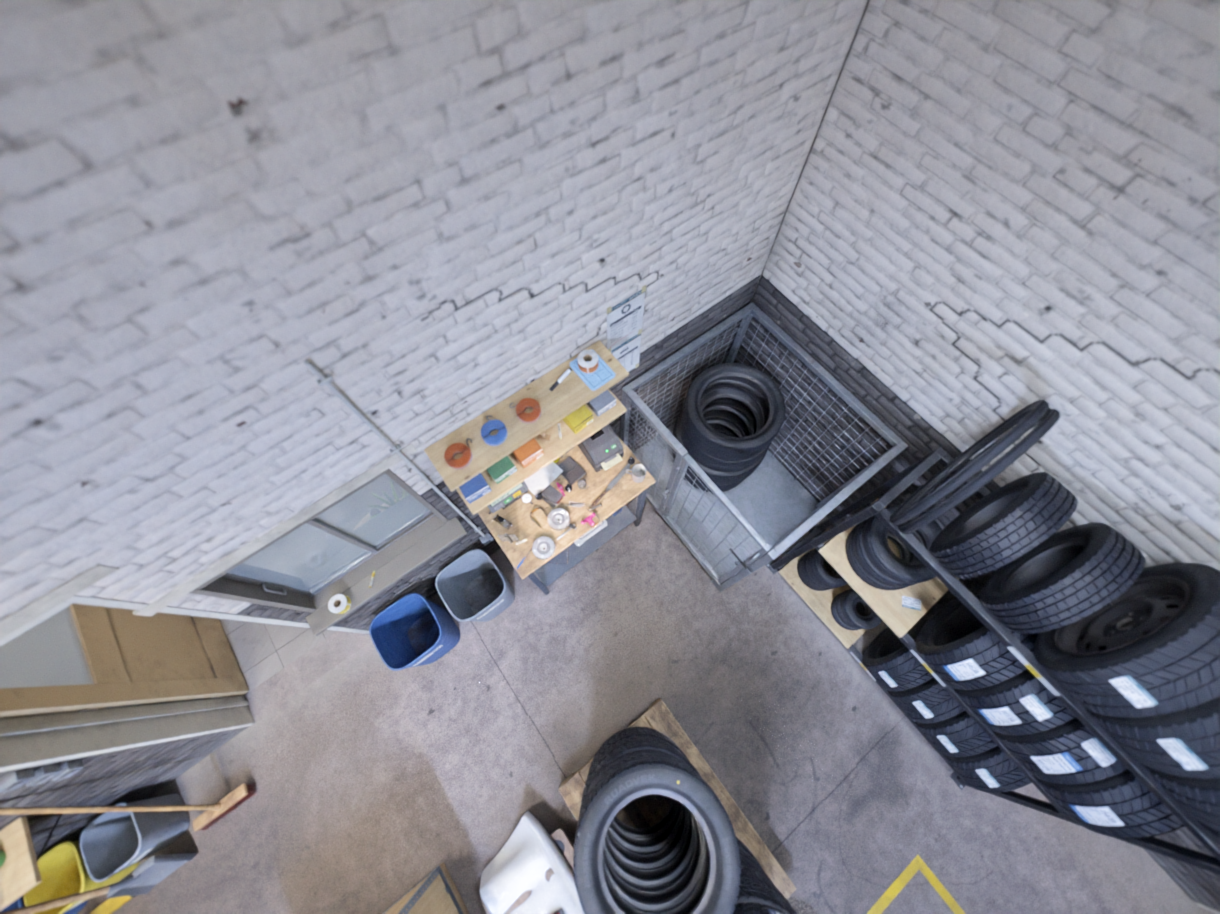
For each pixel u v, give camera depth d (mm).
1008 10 1379
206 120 839
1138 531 1907
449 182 1198
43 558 1290
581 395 2102
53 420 1048
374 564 2591
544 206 1437
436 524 2676
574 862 1812
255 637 3382
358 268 1222
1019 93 1460
